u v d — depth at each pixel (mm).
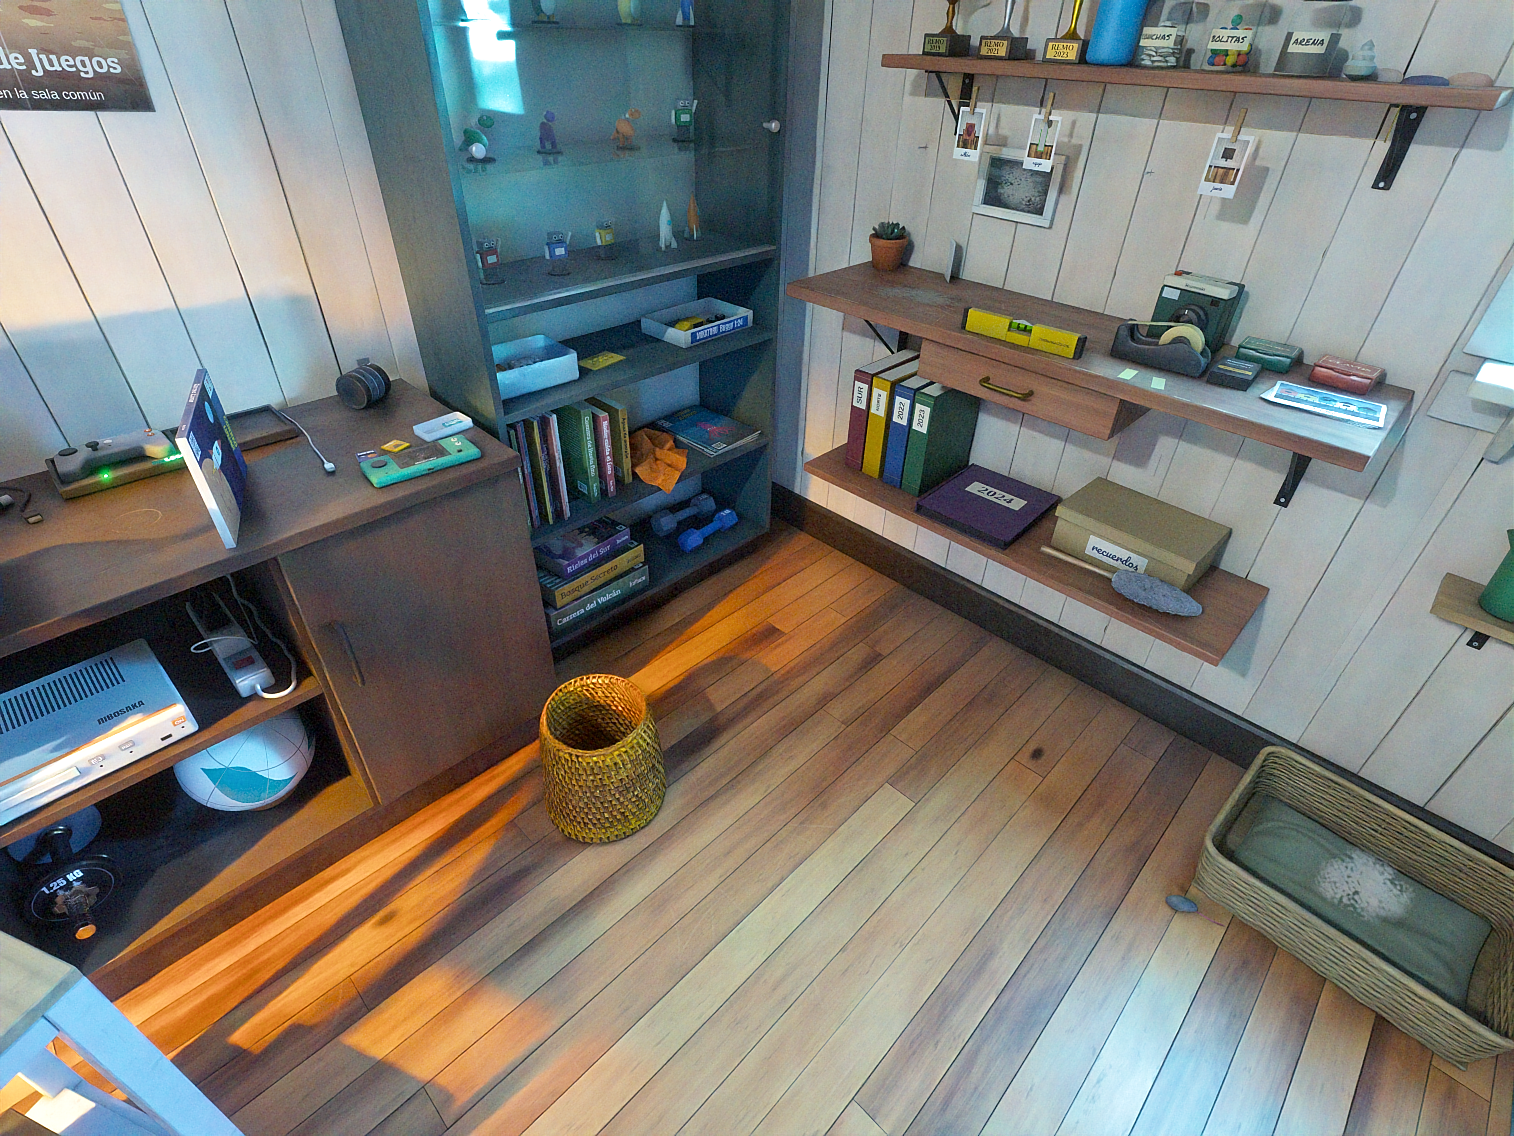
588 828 1458
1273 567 1504
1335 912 1356
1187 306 1318
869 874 1463
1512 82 1037
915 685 1887
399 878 1428
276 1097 1136
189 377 1341
